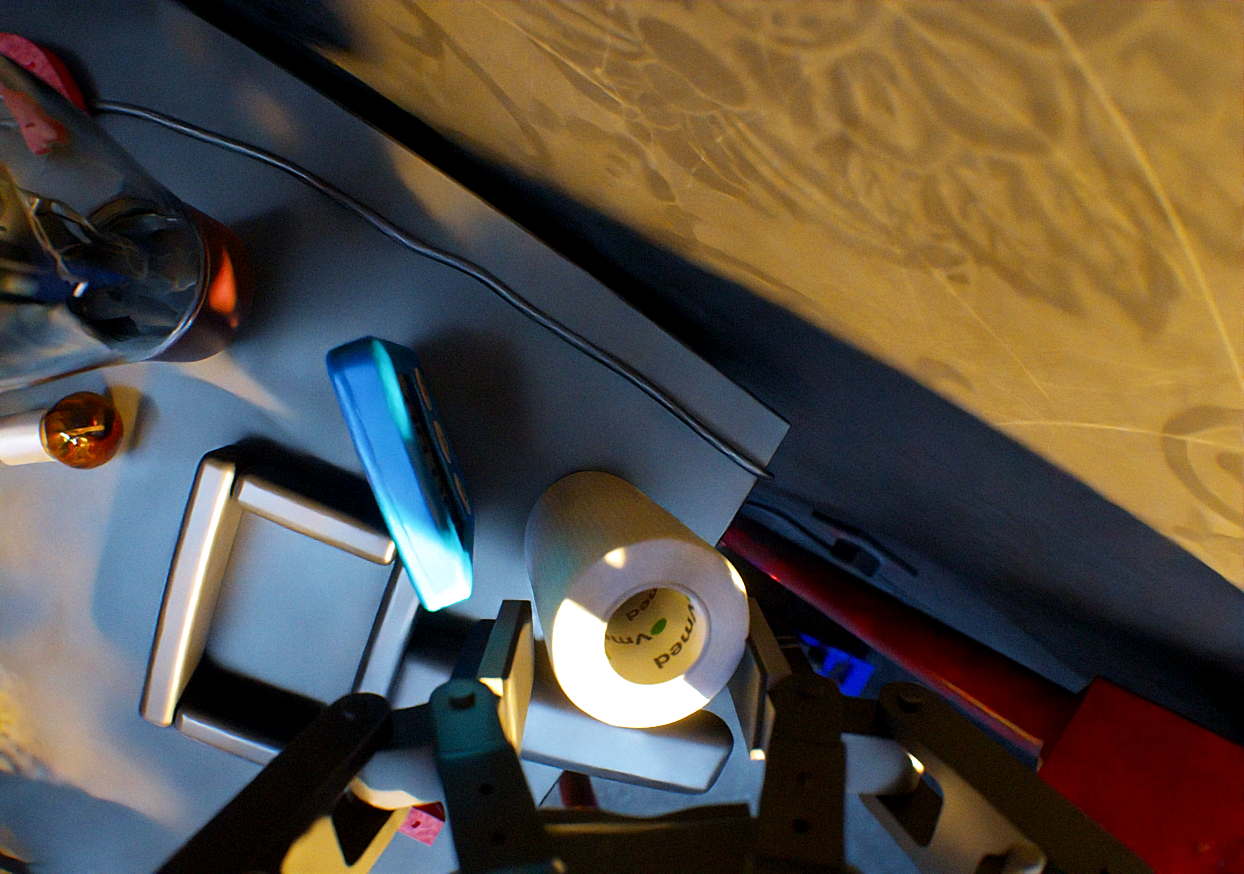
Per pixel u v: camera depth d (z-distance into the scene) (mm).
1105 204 64
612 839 73
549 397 184
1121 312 79
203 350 130
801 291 152
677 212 152
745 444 203
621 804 847
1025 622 393
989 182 75
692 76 95
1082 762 194
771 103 90
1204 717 277
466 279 173
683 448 197
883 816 98
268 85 149
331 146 157
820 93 81
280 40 185
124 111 135
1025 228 79
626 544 117
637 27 89
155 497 155
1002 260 89
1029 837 66
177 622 141
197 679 160
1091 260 74
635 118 119
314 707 175
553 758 176
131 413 150
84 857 154
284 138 153
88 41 129
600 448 190
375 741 91
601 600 117
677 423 196
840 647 905
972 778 79
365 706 94
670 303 234
